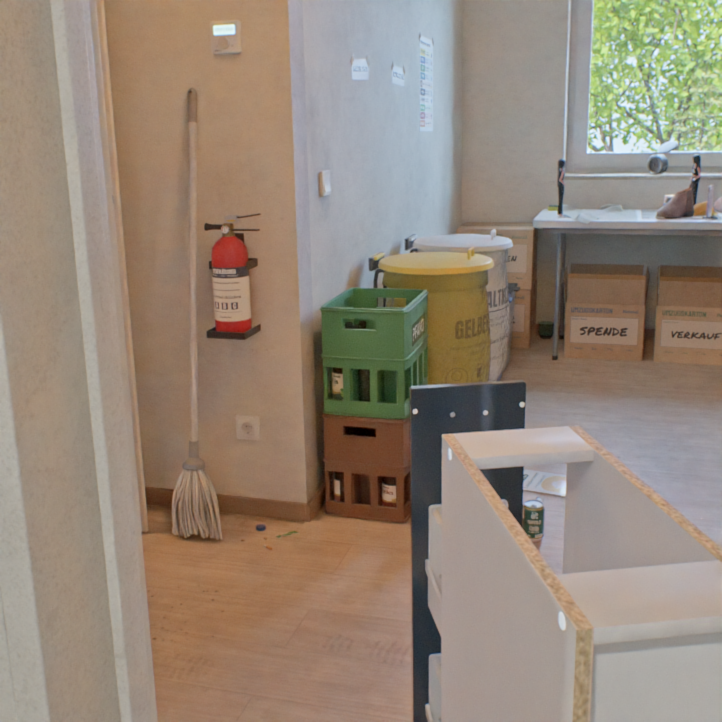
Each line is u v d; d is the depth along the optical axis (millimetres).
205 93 2664
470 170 5256
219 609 2388
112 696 794
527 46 5004
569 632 794
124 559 779
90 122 697
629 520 1098
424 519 1551
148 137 2749
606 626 781
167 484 3036
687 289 4558
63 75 671
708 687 830
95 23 781
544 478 3196
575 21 5088
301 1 2630
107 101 2516
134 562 819
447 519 1261
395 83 3708
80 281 709
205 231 2772
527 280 4948
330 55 2904
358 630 2276
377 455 2837
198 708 1984
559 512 2932
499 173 5214
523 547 928
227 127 2670
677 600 820
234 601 2427
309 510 2888
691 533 951
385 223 3670
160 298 2872
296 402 2825
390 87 3638
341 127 3052
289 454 2877
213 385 2894
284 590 2479
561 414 3902
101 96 796
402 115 3850
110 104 2519
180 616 2358
